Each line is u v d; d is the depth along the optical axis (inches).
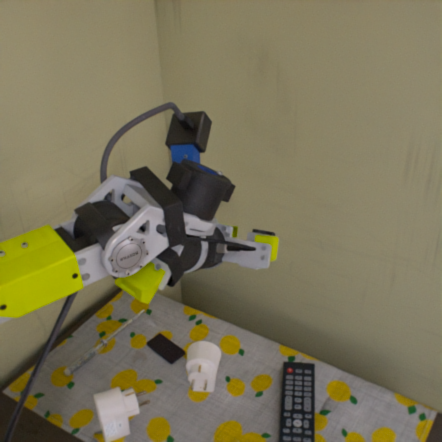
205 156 45.93
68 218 40.14
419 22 32.54
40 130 35.97
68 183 39.24
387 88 35.34
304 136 40.13
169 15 41.40
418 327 42.65
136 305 43.84
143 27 41.33
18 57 33.18
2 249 21.27
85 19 36.62
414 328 42.90
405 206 38.50
